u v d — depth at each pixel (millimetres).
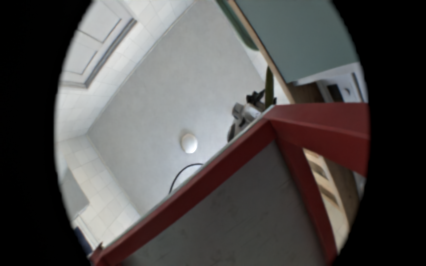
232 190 251
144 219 249
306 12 192
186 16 1960
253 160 245
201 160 2196
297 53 266
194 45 2008
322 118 109
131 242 231
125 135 2143
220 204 254
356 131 71
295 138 157
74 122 1670
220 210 255
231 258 268
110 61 1528
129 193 2250
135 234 229
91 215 1541
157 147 2168
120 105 2091
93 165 1972
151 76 2050
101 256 235
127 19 1367
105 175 2084
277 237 263
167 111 2109
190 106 2104
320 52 213
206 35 1994
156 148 2170
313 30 201
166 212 224
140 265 269
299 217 259
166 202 240
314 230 264
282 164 247
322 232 233
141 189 2243
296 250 268
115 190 2106
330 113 105
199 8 1948
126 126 2128
